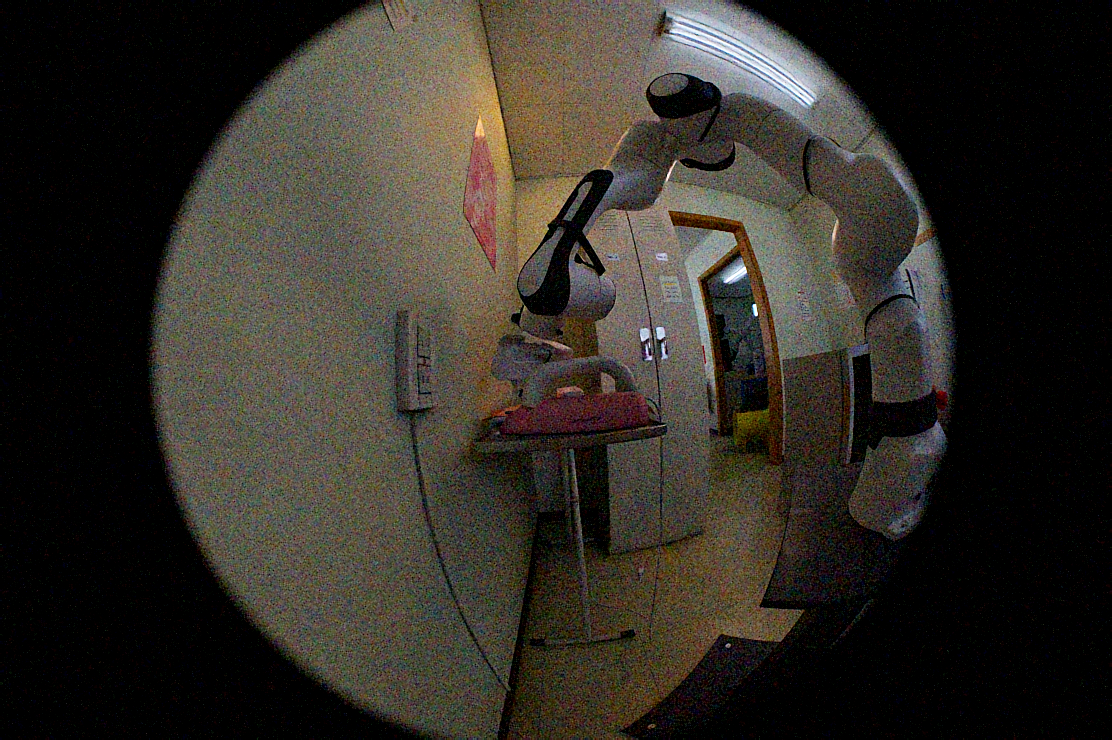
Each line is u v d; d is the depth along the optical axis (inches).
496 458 26.08
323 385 5.77
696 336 40.69
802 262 61.25
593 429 14.04
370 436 7.83
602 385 40.13
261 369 3.33
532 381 15.63
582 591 22.13
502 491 26.28
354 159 5.73
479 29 12.62
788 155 5.34
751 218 63.33
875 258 3.15
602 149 54.70
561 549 41.13
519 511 33.59
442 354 15.77
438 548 10.11
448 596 9.28
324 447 5.35
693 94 6.56
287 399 4.19
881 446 3.11
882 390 3.60
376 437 8.19
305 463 4.38
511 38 18.38
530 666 12.75
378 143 6.83
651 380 40.02
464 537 14.02
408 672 2.79
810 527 5.16
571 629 19.55
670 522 36.85
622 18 11.80
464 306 20.75
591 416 14.21
